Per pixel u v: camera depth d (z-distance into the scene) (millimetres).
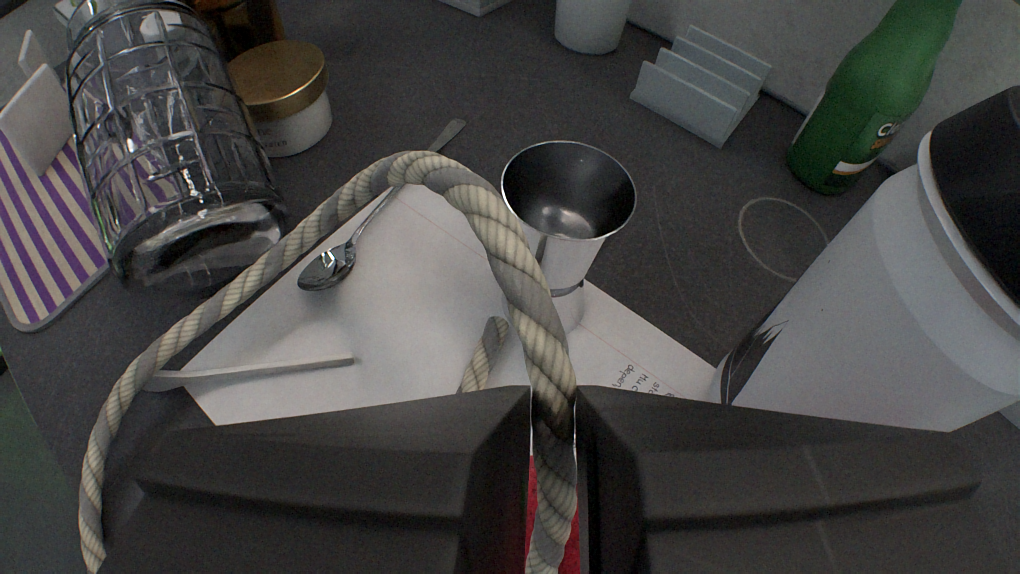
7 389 1047
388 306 236
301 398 210
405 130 298
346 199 174
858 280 118
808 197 296
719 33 344
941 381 101
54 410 194
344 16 366
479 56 342
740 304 251
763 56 334
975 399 98
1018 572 179
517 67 338
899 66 215
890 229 108
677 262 261
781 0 295
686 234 271
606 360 229
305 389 212
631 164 296
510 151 294
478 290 243
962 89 249
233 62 259
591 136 306
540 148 184
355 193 170
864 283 115
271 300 233
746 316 247
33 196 255
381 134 295
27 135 242
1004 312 80
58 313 216
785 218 285
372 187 164
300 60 261
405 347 226
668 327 241
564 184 199
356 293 238
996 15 204
